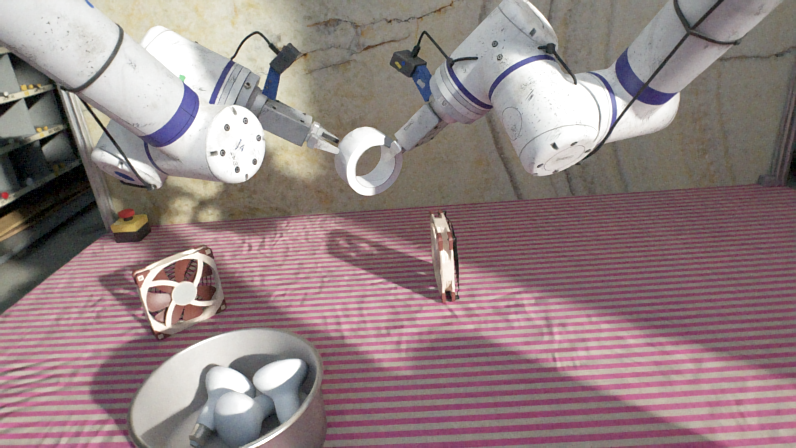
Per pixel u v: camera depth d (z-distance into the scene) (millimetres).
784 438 615
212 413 687
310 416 619
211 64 737
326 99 1295
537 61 633
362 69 1263
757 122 1299
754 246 1056
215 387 701
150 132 577
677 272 988
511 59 641
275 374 673
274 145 1347
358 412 719
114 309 1034
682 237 1120
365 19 1215
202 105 614
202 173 630
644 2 1188
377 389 759
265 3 1203
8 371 868
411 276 1061
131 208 1430
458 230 1249
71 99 1275
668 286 946
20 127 3277
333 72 1267
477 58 676
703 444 619
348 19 1216
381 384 768
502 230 1229
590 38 1224
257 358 769
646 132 697
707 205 1264
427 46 1238
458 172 1370
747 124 1302
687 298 905
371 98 1292
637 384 723
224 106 619
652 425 653
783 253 1019
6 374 860
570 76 648
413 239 1224
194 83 729
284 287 1062
